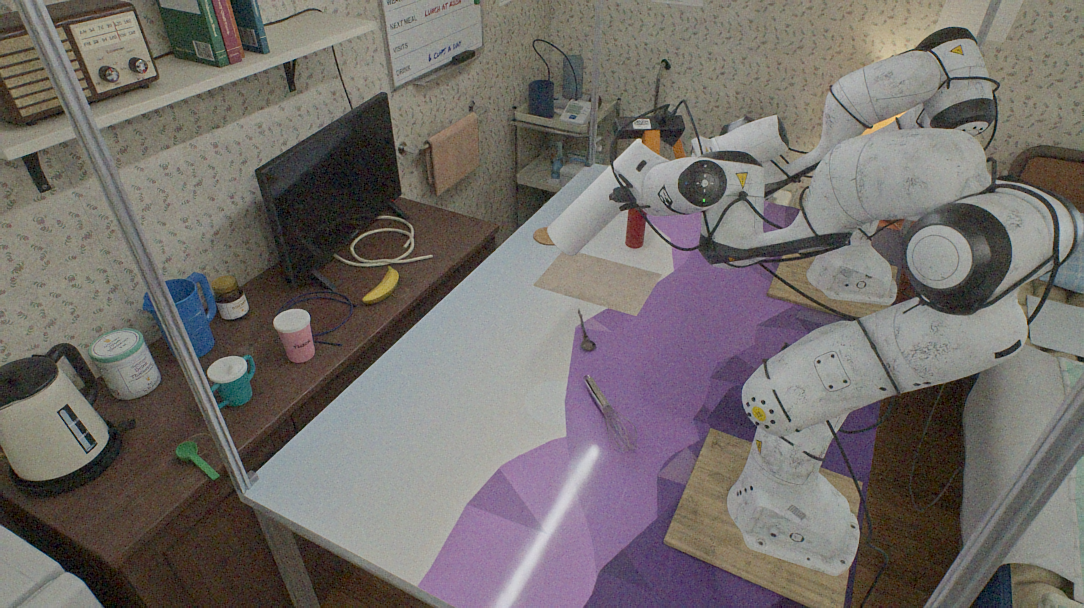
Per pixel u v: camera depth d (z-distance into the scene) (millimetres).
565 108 2779
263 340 1606
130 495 1248
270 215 1585
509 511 1209
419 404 1422
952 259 679
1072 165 2252
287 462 1296
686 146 2982
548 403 1427
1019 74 2284
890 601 1927
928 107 1268
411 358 1540
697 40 2712
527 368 1515
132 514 1215
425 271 1847
